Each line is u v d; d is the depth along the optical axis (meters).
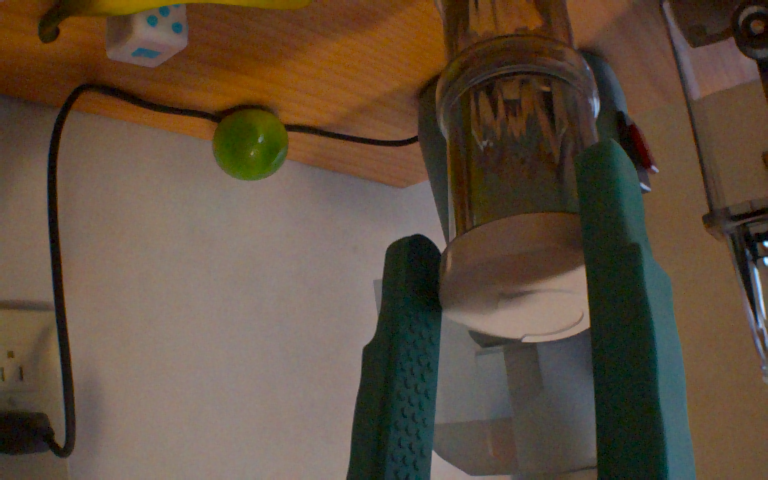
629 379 0.114
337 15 0.354
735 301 1.358
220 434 0.464
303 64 0.408
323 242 0.607
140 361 0.424
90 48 0.341
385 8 0.353
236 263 0.516
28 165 0.383
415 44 0.400
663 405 0.109
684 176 1.455
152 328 0.438
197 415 0.452
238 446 0.474
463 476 0.708
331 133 0.521
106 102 0.413
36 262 0.376
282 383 0.526
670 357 0.119
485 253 0.160
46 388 0.357
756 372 1.311
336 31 0.372
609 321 0.124
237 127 0.436
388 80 0.448
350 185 0.659
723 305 1.376
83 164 0.419
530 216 0.158
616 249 0.132
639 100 0.532
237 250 0.519
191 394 0.452
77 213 0.408
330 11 0.349
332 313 0.595
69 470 0.356
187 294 0.470
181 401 0.443
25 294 0.366
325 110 0.486
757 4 0.253
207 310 0.482
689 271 1.434
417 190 0.760
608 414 0.114
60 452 0.288
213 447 0.456
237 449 0.473
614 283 0.128
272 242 0.553
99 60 0.357
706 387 1.383
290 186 0.587
